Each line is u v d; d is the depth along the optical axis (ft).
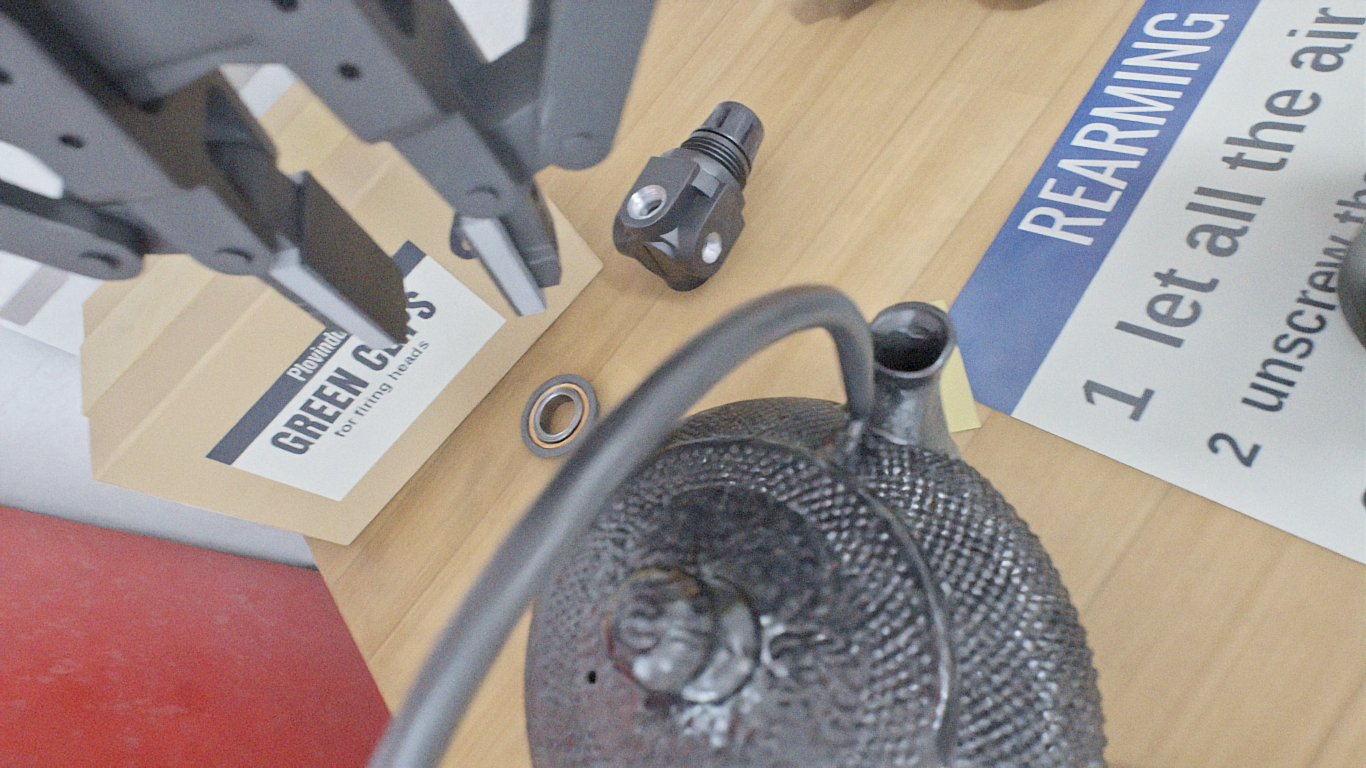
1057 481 0.510
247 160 0.337
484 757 0.626
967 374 0.578
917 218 0.677
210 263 0.332
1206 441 0.476
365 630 0.768
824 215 0.735
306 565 1.460
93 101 0.221
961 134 0.699
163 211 0.293
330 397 0.705
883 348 0.433
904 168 0.713
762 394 0.667
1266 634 0.417
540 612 0.413
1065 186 0.616
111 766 0.747
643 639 0.274
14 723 0.714
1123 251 0.565
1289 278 0.499
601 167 0.967
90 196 0.258
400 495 0.846
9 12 0.191
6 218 0.279
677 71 0.989
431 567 0.766
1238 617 0.427
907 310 0.416
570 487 0.198
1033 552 0.382
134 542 1.102
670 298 0.785
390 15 0.260
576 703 0.371
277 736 0.955
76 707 0.779
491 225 0.353
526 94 0.301
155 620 0.984
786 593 0.342
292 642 1.165
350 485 0.789
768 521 0.367
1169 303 0.529
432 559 0.770
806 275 0.709
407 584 0.771
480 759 0.627
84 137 0.232
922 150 0.713
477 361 0.811
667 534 0.391
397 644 0.737
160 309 0.696
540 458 0.765
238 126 0.330
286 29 0.210
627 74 0.273
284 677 1.073
